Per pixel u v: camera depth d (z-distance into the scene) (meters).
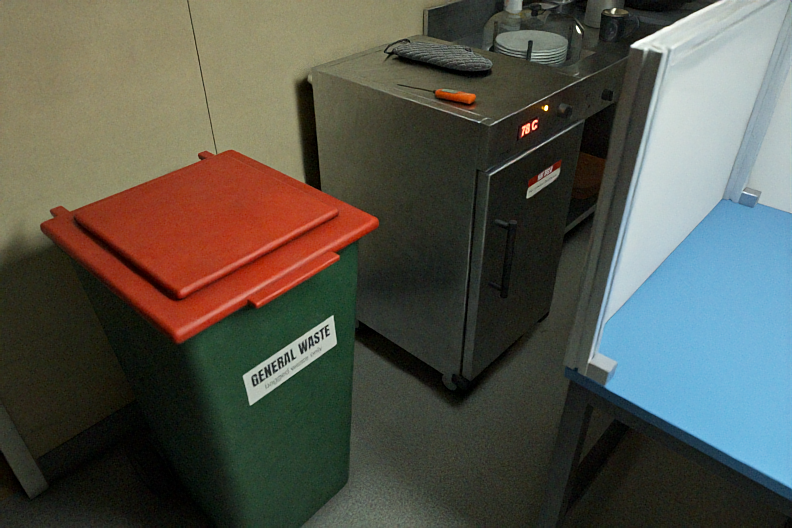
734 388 1.105
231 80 1.691
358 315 2.156
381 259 1.915
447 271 1.721
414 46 1.820
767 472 0.961
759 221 1.574
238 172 1.387
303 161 2.011
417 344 1.980
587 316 1.077
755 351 1.183
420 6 2.134
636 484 1.763
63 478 1.791
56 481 1.779
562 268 2.632
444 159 1.542
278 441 1.378
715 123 1.296
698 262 1.427
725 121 1.356
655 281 1.368
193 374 1.095
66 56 1.357
